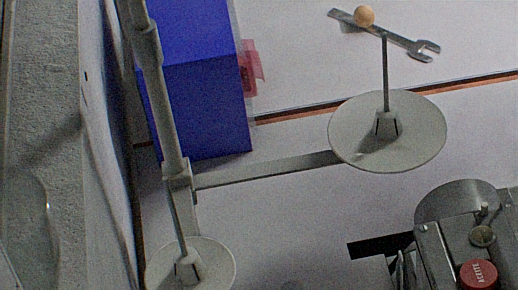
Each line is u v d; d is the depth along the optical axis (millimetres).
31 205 893
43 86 1000
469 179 1158
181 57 1192
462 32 1485
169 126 1050
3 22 1054
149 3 1264
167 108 1035
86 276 839
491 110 1357
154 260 1020
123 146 1304
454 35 1481
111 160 1147
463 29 1490
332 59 1448
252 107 1384
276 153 1309
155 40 970
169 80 1199
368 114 1159
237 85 1230
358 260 1191
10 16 1060
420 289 1055
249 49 1466
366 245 1220
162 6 1259
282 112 1381
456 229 1016
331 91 1403
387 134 1126
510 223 987
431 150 1120
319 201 1253
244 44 1474
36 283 834
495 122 1342
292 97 1396
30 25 1067
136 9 941
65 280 836
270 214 1240
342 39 1478
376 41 1474
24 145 944
